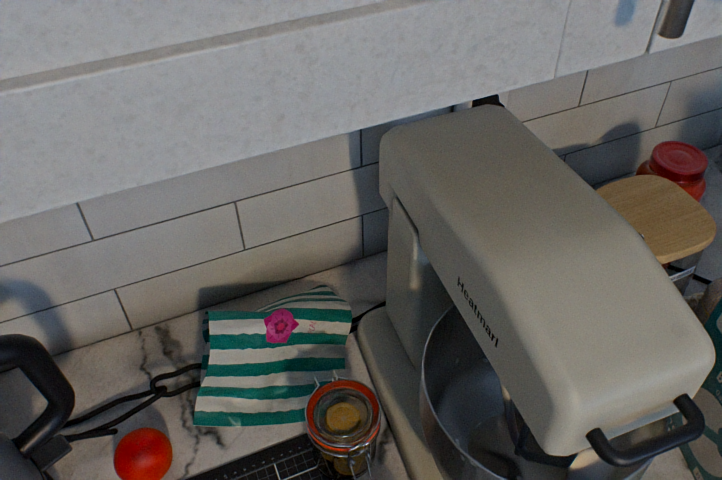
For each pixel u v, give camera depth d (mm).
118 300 778
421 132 576
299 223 810
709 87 956
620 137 950
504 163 536
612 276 448
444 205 506
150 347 803
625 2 325
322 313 768
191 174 699
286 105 287
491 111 598
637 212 691
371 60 289
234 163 711
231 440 718
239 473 689
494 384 687
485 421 683
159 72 254
